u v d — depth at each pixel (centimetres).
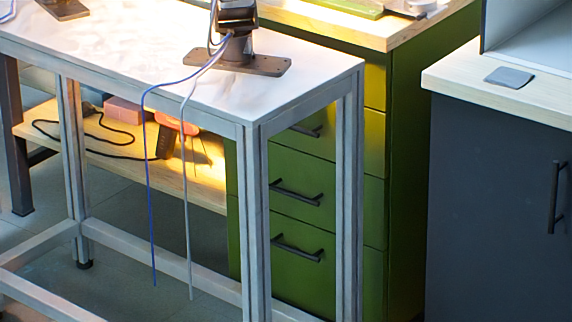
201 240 369.6
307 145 306.5
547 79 273.6
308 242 317.6
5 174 402.0
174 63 277.6
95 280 354.1
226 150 322.3
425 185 311.2
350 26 284.5
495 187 280.0
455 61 281.4
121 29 292.5
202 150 356.4
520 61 280.0
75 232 351.4
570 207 270.9
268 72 271.3
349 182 287.1
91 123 370.3
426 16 282.1
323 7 293.3
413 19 287.1
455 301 297.7
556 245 276.3
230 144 320.8
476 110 275.7
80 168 347.0
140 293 348.8
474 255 289.8
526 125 269.9
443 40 300.0
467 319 297.5
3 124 370.9
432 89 277.6
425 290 301.7
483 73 276.4
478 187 282.5
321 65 275.7
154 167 349.2
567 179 268.9
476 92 271.5
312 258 312.3
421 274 321.1
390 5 287.8
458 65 279.8
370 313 314.2
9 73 362.9
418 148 304.2
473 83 272.6
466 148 280.7
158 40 287.4
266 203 266.3
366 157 297.5
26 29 293.3
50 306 320.2
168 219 379.1
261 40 286.5
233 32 270.4
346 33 285.4
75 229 351.1
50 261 362.1
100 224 350.2
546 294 282.4
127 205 385.8
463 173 283.5
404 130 297.3
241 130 258.5
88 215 353.0
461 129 279.6
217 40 286.9
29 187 380.0
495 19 284.4
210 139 361.5
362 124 283.7
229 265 336.6
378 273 308.1
